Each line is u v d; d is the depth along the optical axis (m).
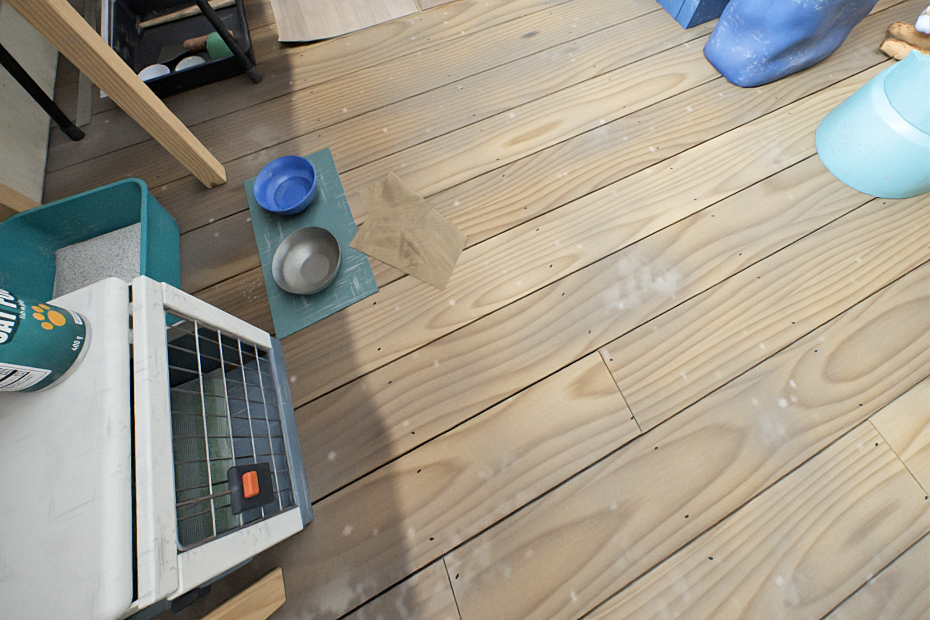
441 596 0.478
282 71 0.891
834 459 0.541
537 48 0.922
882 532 0.504
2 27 0.784
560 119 0.822
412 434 0.558
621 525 0.509
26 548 0.254
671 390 0.582
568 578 0.485
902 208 0.720
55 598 0.243
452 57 0.909
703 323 0.627
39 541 0.256
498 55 0.911
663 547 0.499
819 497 0.521
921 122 0.621
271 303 0.643
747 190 0.740
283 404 0.546
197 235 0.704
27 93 0.787
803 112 0.827
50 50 0.893
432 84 0.870
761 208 0.722
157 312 0.363
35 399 0.295
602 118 0.823
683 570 0.488
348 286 0.655
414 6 0.990
